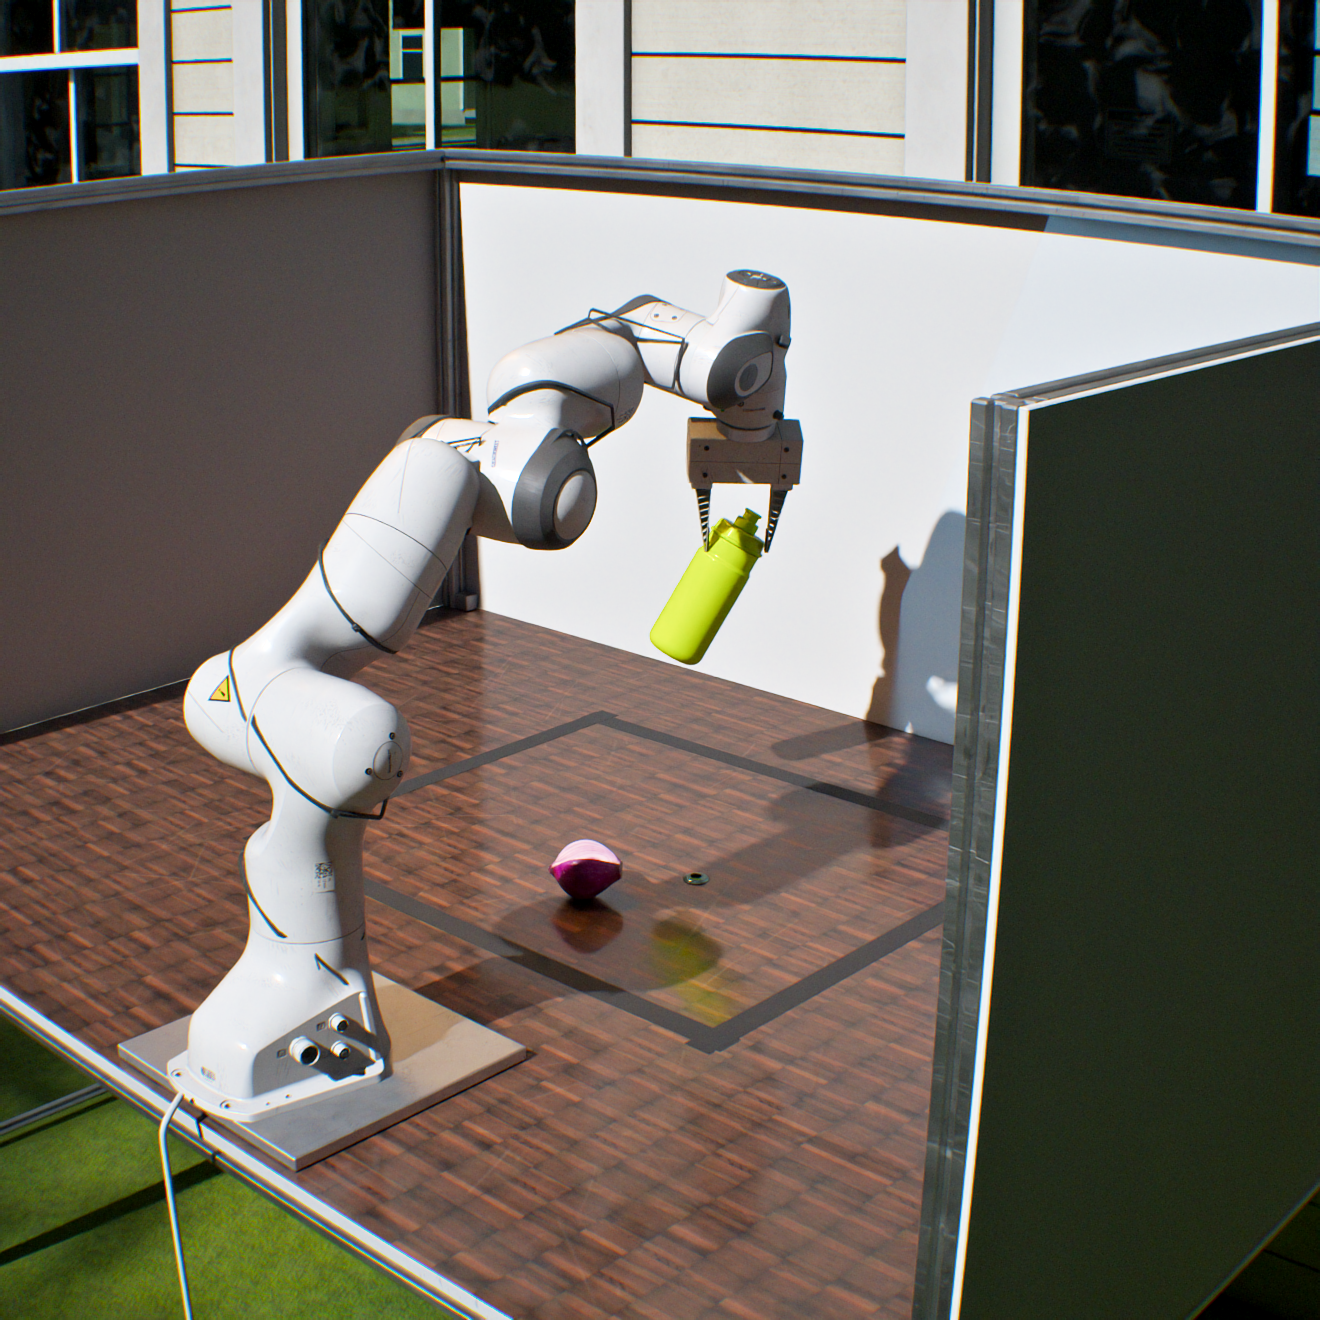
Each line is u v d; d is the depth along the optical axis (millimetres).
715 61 2902
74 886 2232
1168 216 2243
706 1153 1709
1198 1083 1351
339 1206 1621
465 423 1895
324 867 1740
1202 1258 1457
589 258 2944
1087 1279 1286
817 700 2839
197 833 2389
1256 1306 2721
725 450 2304
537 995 1997
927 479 2612
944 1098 1115
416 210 3089
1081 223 2354
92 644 2809
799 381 2724
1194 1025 1317
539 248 3012
